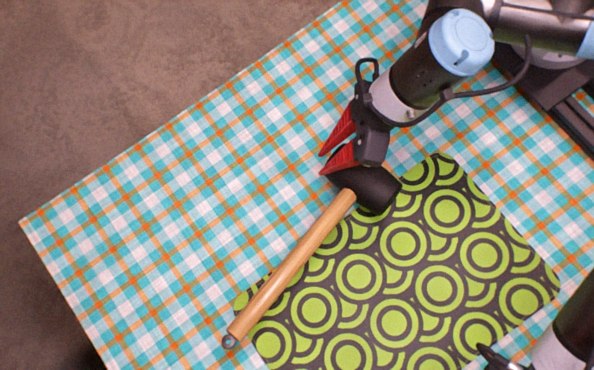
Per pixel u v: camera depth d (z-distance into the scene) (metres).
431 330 0.922
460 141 1.002
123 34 1.933
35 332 1.704
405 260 0.953
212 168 1.022
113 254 0.996
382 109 0.756
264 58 1.069
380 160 0.805
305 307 0.945
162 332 0.956
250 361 0.934
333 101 1.038
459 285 0.937
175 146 1.038
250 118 1.041
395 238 0.963
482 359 0.910
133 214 1.011
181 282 0.975
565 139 0.989
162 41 1.916
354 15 1.078
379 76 0.769
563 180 0.972
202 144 1.035
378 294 0.942
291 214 0.991
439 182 0.982
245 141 1.031
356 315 0.936
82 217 1.017
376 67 0.830
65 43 1.938
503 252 0.945
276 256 0.974
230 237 0.988
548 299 0.922
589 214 0.955
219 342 0.945
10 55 1.940
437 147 1.002
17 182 1.826
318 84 1.048
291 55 1.067
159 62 1.898
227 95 1.056
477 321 0.921
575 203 0.961
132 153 1.040
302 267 0.962
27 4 1.984
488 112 1.011
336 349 0.925
